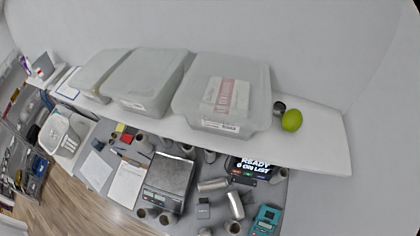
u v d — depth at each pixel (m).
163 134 0.386
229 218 0.695
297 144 0.348
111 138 0.999
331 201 0.348
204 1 0.298
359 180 0.247
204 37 0.391
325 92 0.384
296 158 0.326
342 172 0.283
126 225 1.332
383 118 0.190
